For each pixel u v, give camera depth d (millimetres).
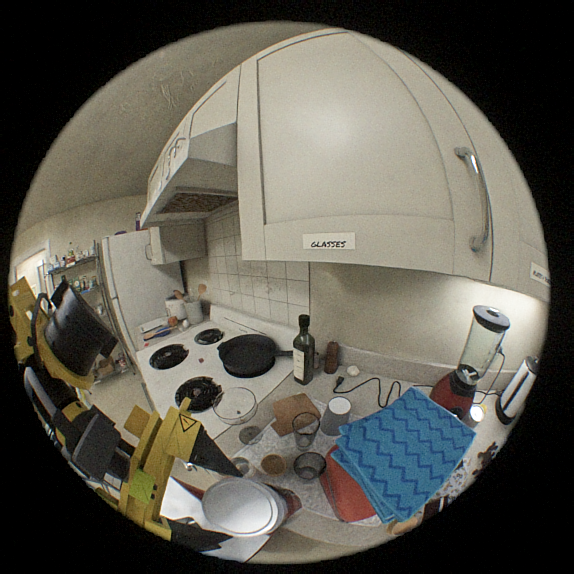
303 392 519
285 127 213
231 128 262
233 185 495
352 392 483
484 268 95
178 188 393
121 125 304
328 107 153
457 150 62
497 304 194
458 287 307
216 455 93
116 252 859
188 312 1067
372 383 501
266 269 765
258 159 264
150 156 870
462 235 111
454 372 262
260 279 806
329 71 99
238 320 939
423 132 90
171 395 476
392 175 153
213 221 932
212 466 81
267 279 779
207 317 1200
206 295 1237
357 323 568
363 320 550
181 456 69
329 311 630
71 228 798
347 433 185
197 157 231
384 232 183
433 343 390
